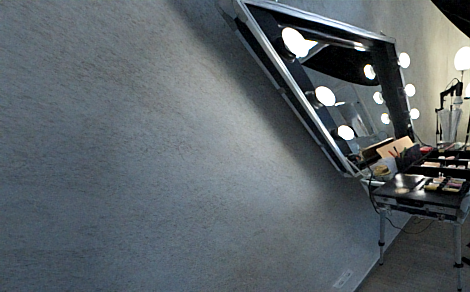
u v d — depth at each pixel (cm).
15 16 20.7
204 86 34.9
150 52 28.8
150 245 34.6
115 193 29.7
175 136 33.5
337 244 86.8
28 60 21.8
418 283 122.6
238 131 41.4
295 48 35.0
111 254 31.0
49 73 23.0
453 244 150.7
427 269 131.6
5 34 20.5
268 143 47.7
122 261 32.2
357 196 90.1
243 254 50.1
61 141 24.8
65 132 24.9
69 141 25.3
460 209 58.1
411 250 148.6
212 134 37.8
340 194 78.5
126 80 27.7
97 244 29.5
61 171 25.4
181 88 32.5
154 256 35.5
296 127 53.0
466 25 69.1
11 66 21.2
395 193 53.4
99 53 25.4
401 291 118.6
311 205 66.2
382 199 70.7
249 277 53.4
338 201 78.6
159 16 28.6
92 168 27.3
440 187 50.4
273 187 52.1
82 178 26.9
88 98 25.6
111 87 26.8
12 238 23.8
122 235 31.5
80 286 29.3
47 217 25.4
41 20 21.8
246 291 53.9
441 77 145.5
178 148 34.2
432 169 72.9
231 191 43.5
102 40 25.3
